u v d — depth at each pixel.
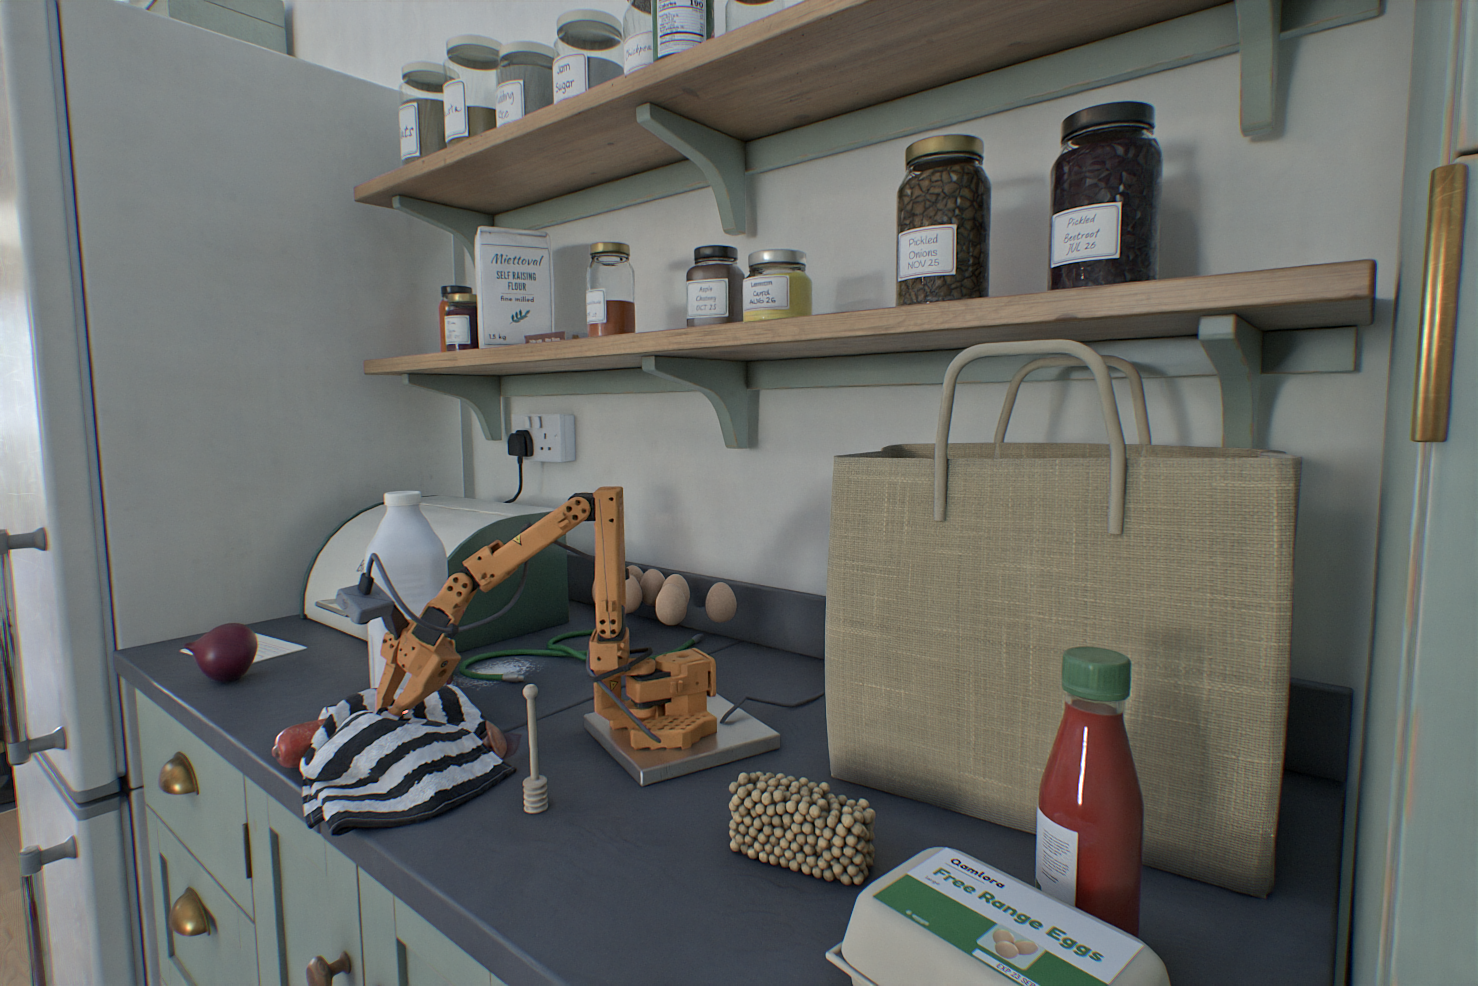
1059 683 0.590
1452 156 0.187
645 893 0.548
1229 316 0.569
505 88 1.141
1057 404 0.850
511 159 1.129
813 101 0.926
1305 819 0.636
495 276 1.217
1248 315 0.583
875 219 0.972
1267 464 0.508
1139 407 0.703
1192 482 0.532
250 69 1.246
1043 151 0.837
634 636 1.166
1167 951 0.484
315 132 1.327
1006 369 0.860
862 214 0.983
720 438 1.165
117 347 1.134
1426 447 0.200
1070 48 0.795
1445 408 0.181
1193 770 0.545
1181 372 0.752
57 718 1.170
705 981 0.463
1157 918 0.516
